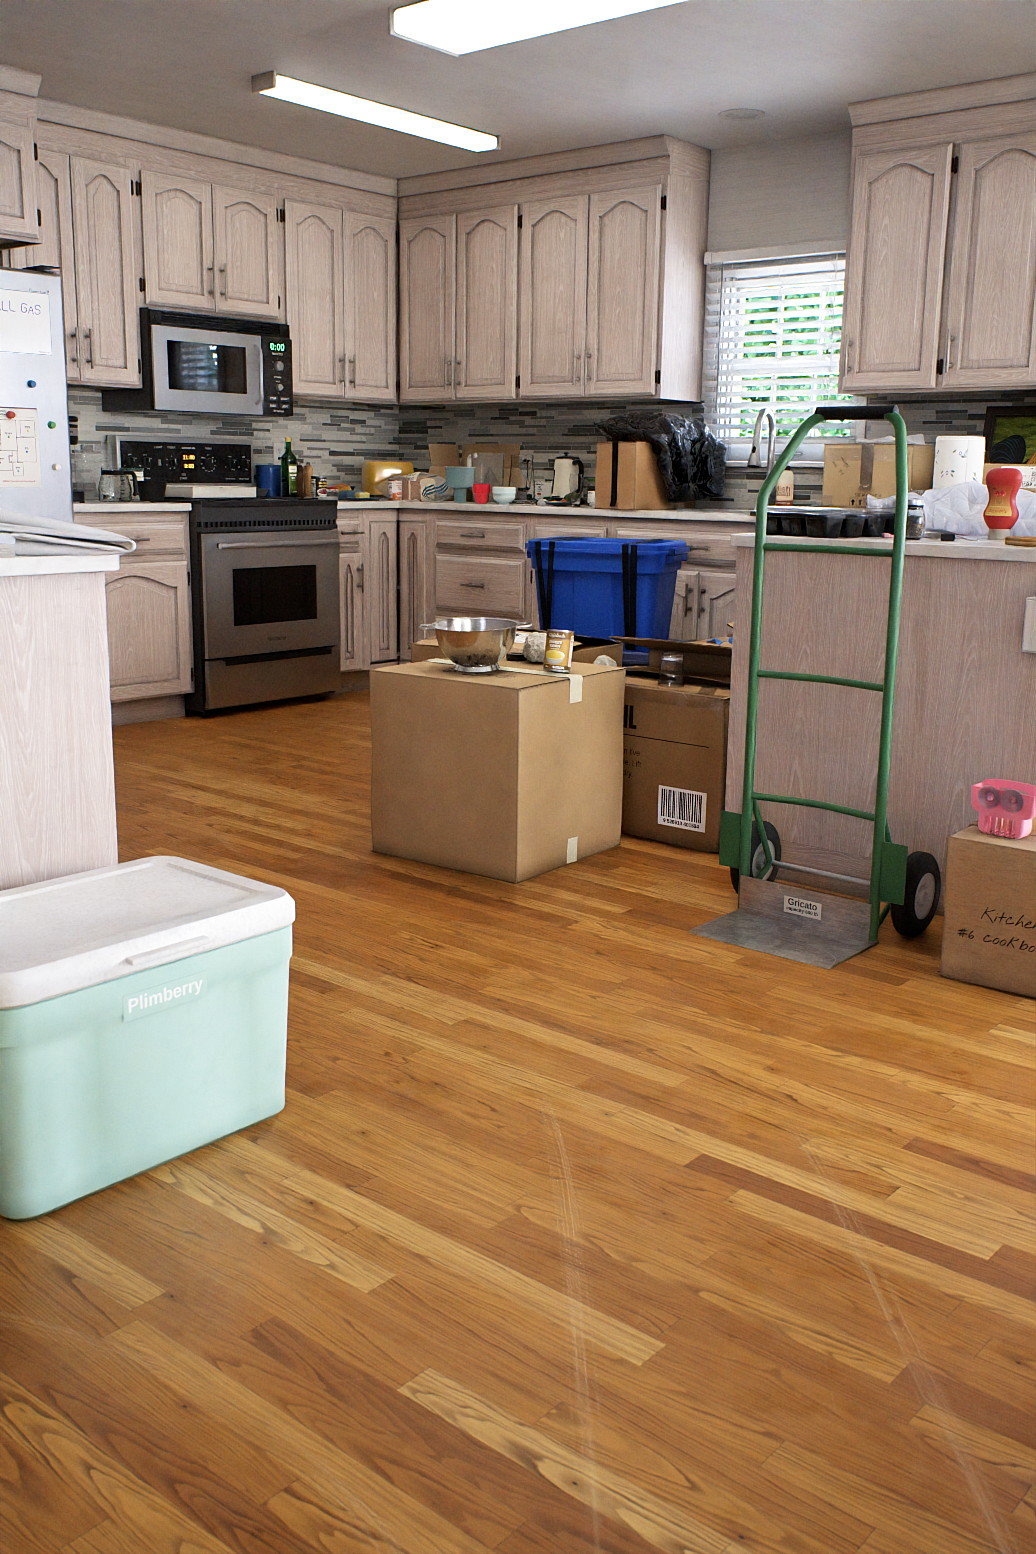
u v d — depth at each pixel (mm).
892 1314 1824
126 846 3997
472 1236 1994
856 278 5394
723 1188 2139
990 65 4780
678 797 4060
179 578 5857
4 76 4975
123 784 4769
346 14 4351
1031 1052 2664
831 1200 2108
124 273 5777
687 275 6091
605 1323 1795
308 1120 2339
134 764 5089
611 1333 1774
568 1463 1541
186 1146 2200
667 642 4247
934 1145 2287
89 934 2089
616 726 3994
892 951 3217
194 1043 2173
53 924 2131
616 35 4517
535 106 5414
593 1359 1722
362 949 3174
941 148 5111
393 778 3887
